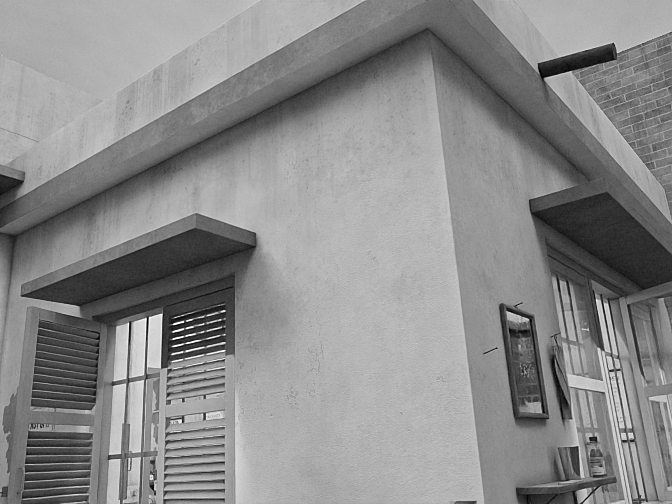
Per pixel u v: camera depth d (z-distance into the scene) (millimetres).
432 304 1921
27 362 2589
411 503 1817
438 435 1813
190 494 2448
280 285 2335
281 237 2388
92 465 2810
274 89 2478
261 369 2301
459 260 1924
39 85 4183
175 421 7196
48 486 2598
